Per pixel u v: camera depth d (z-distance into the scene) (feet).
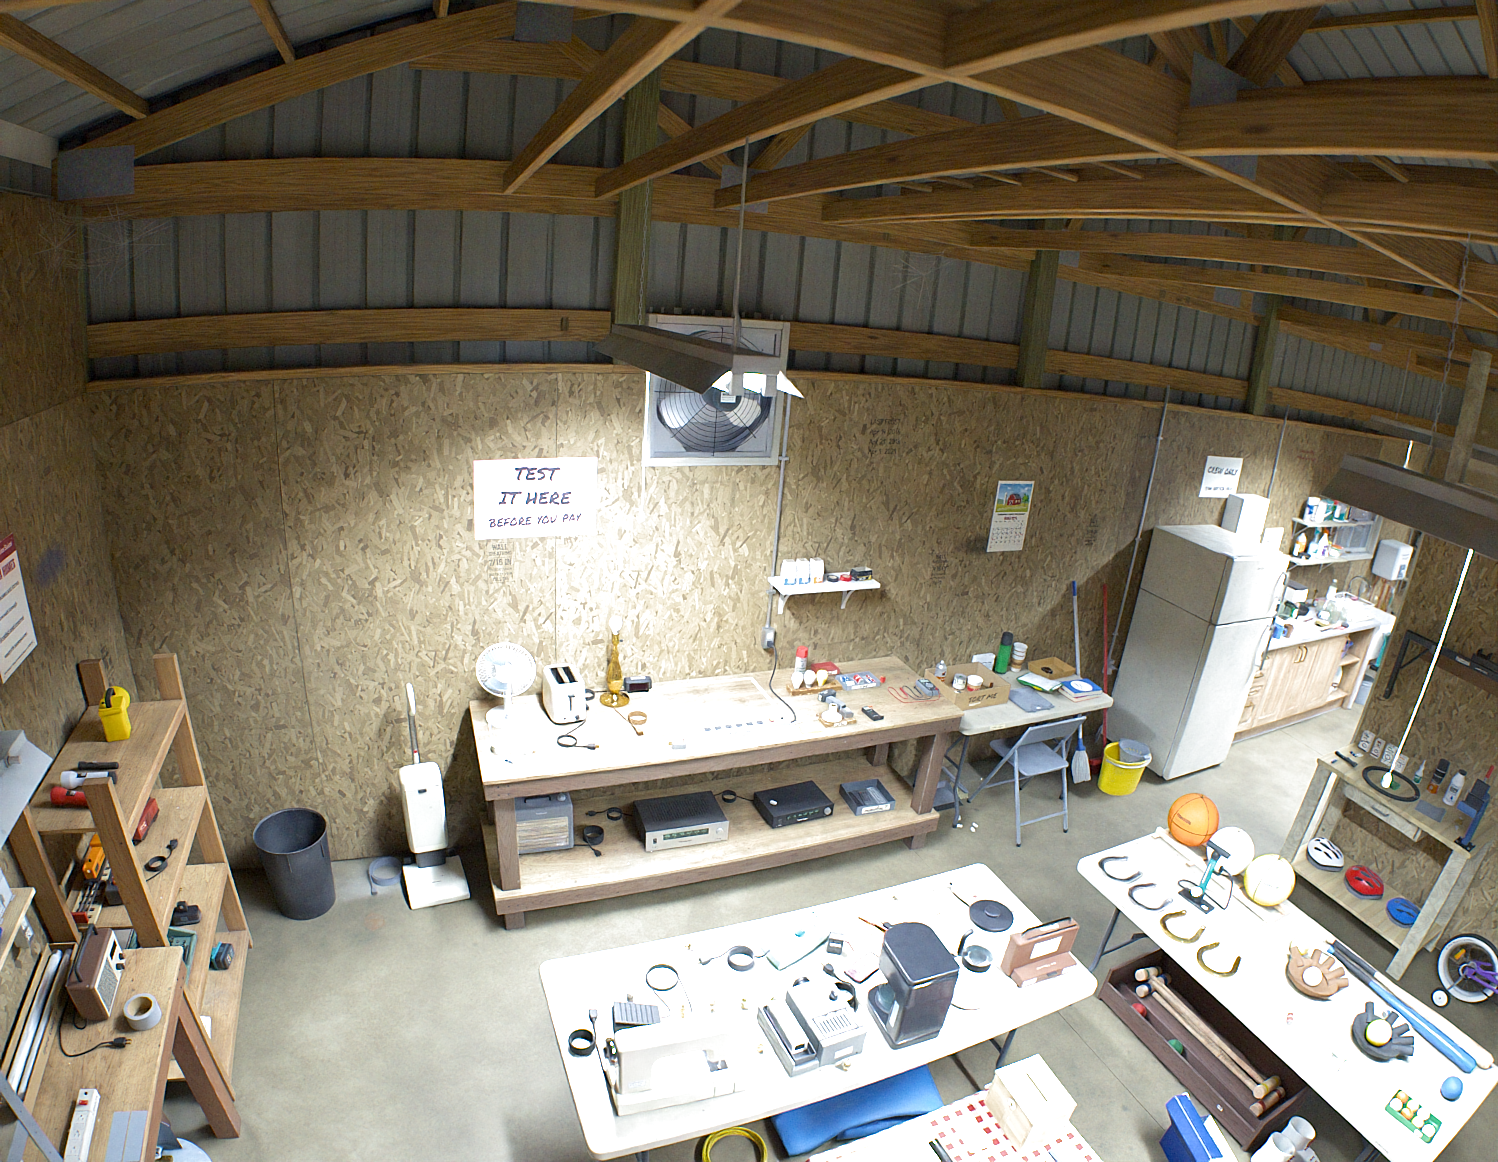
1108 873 10.238
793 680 13.522
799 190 8.768
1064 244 10.993
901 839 14.771
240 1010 9.441
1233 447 17.214
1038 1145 6.407
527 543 11.984
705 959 8.517
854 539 14.117
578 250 11.092
